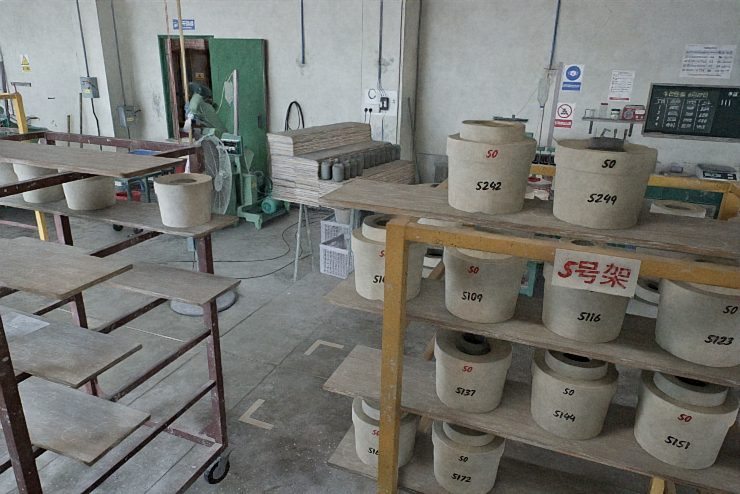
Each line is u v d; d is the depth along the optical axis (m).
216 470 2.331
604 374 1.144
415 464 1.418
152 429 1.908
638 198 0.995
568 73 5.393
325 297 1.259
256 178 5.965
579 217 1.017
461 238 1.017
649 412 1.108
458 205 1.109
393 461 1.247
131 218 1.818
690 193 4.933
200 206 1.740
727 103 4.957
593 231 0.991
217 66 6.817
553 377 1.134
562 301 1.081
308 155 4.047
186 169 3.495
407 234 1.058
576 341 1.087
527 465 1.425
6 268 1.378
